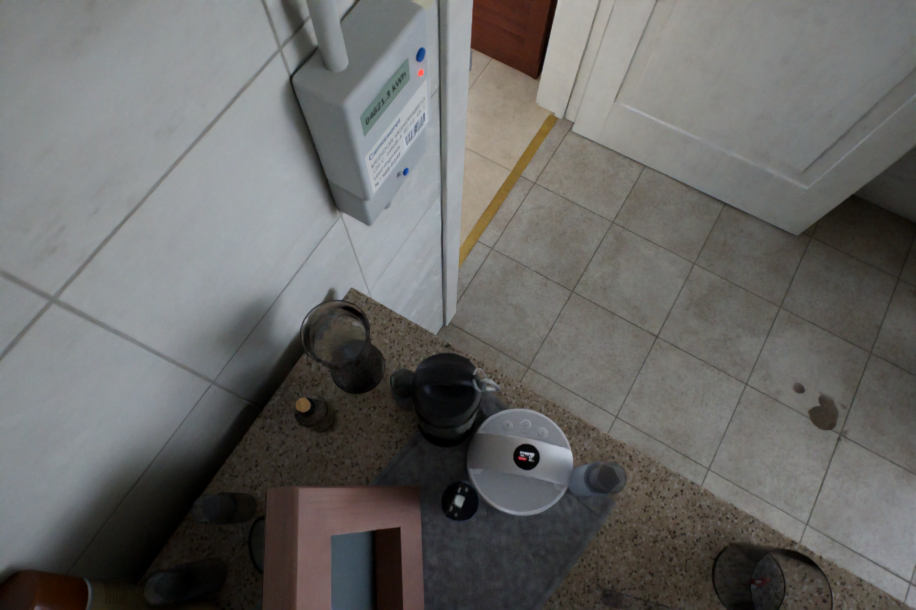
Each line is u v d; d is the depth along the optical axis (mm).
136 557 639
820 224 1792
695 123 1601
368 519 534
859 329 1678
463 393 456
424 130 613
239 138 424
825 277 1732
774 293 1713
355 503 522
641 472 659
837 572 627
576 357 1639
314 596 452
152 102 337
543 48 1837
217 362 572
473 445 622
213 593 612
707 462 1547
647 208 1803
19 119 273
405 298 1114
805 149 1488
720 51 1374
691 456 1552
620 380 1619
